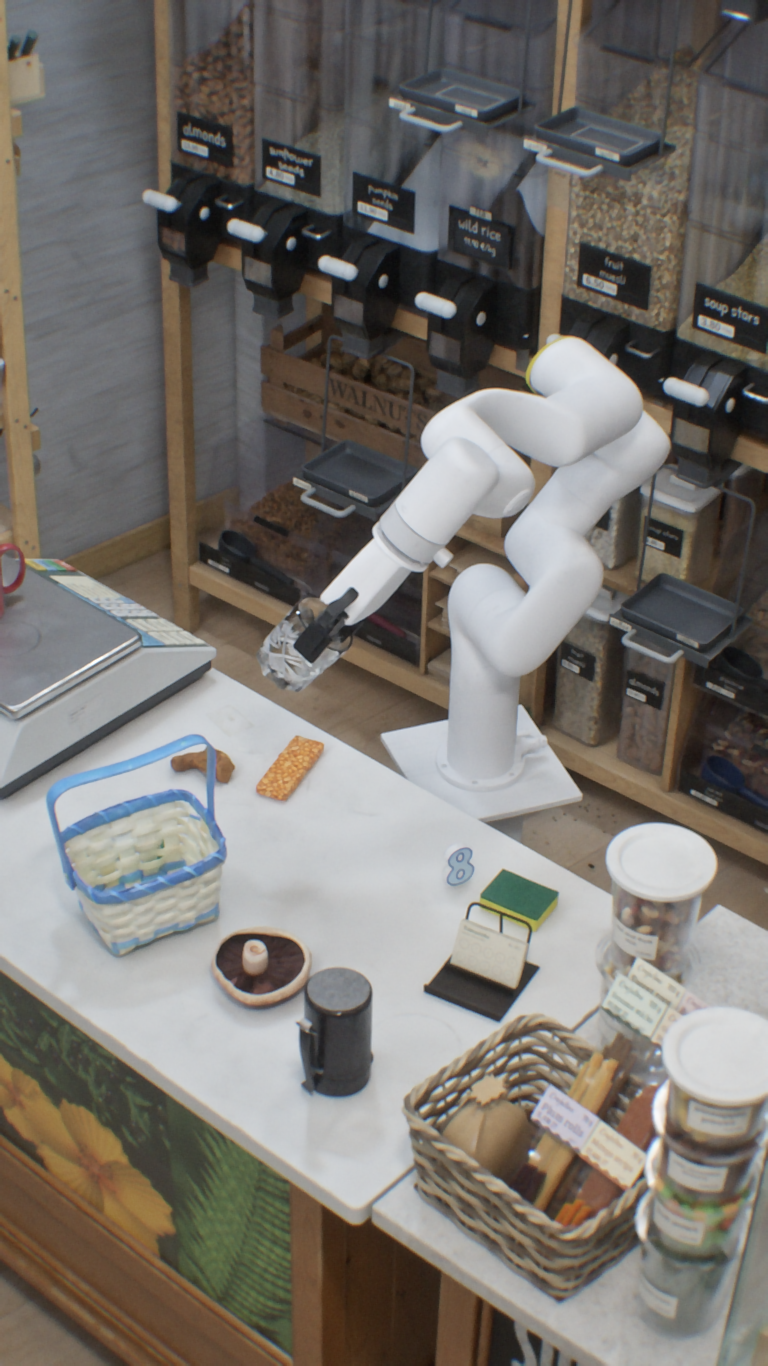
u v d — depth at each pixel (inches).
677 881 87.11
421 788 108.95
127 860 101.17
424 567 95.37
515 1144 86.19
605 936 100.26
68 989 96.68
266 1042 94.32
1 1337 118.77
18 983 98.48
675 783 150.41
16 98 138.84
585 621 151.10
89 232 164.87
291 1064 93.26
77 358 170.13
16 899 101.51
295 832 105.99
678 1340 81.15
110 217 165.57
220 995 96.65
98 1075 102.05
